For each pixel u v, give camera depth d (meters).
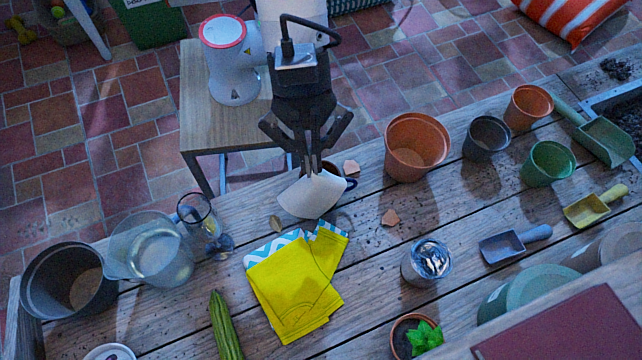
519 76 2.172
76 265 0.744
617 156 0.892
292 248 0.781
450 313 0.752
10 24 2.222
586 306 0.318
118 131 1.965
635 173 0.893
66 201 1.796
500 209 0.848
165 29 2.128
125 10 1.933
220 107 1.124
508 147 0.917
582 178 0.885
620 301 0.320
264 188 0.858
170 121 1.996
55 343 0.716
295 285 0.751
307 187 0.568
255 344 0.721
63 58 2.162
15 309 0.680
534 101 0.922
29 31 2.180
